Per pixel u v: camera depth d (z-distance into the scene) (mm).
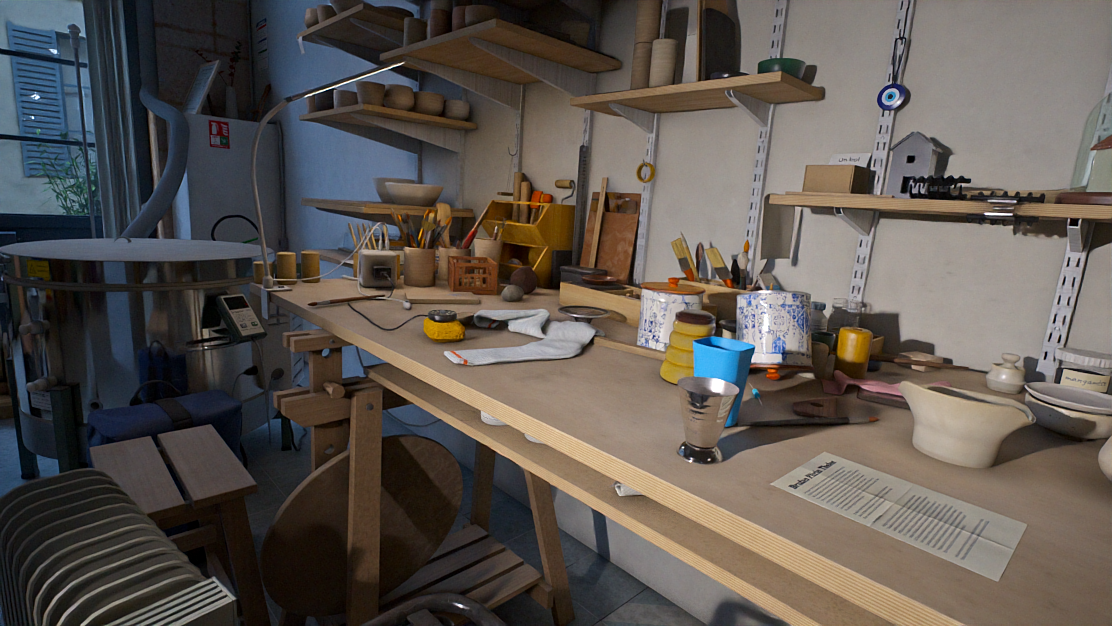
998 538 468
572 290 1391
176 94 3587
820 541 446
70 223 3577
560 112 1743
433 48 1458
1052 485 575
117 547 707
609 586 1645
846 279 1180
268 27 3538
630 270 1598
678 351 821
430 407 1025
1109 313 897
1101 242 896
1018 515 509
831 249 1196
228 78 3763
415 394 1070
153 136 3651
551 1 1691
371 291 1440
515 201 1754
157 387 1794
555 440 638
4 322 3463
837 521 478
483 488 1647
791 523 470
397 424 2701
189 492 1084
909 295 1098
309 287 1438
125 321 1717
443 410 999
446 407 1014
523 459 838
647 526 675
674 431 651
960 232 1029
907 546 447
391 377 1159
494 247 1677
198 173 3312
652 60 1251
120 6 3451
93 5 3371
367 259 1471
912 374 977
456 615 1306
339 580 1234
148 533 770
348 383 1164
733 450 609
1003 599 390
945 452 614
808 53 1194
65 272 1653
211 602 644
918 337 1093
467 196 2143
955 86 1015
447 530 1406
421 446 1243
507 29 1263
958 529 478
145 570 668
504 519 1955
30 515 787
